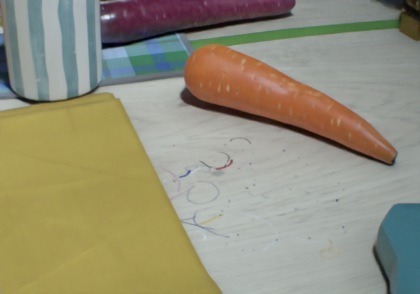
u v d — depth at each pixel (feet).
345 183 1.793
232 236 1.633
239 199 1.741
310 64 2.296
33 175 1.781
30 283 1.478
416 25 2.423
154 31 2.375
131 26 2.316
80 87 2.078
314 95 1.932
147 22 2.341
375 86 2.187
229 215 1.693
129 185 1.753
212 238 1.627
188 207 1.716
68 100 2.082
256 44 2.406
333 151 1.906
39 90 2.050
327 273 1.535
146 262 1.536
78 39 2.006
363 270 1.541
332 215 1.693
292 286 1.504
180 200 1.737
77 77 2.057
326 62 2.309
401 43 2.430
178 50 2.342
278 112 1.962
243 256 1.579
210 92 2.015
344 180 1.803
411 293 1.359
